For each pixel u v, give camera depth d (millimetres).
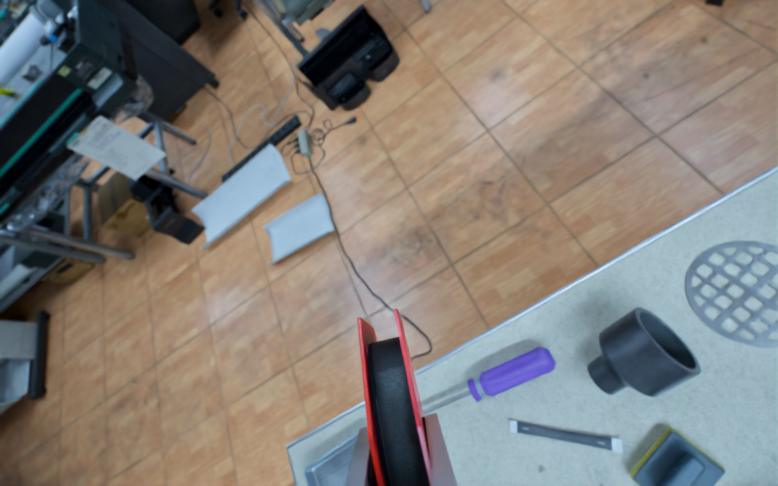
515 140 1403
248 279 1784
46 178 1614
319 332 1517
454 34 1698
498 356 453
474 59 1604
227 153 2175
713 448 347
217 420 1604
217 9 2684
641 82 1266
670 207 1115
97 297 2299
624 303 413
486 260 1309
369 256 1526
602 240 1168
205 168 2224
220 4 2800
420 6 1852
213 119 2352
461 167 1468
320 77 1985
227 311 1779
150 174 1836
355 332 1445
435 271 1379
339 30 1801
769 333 354
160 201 2134
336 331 1484
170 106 2426
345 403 1372
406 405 162
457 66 1633
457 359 473
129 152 1664
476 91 1549
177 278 2019
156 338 1941
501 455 419
